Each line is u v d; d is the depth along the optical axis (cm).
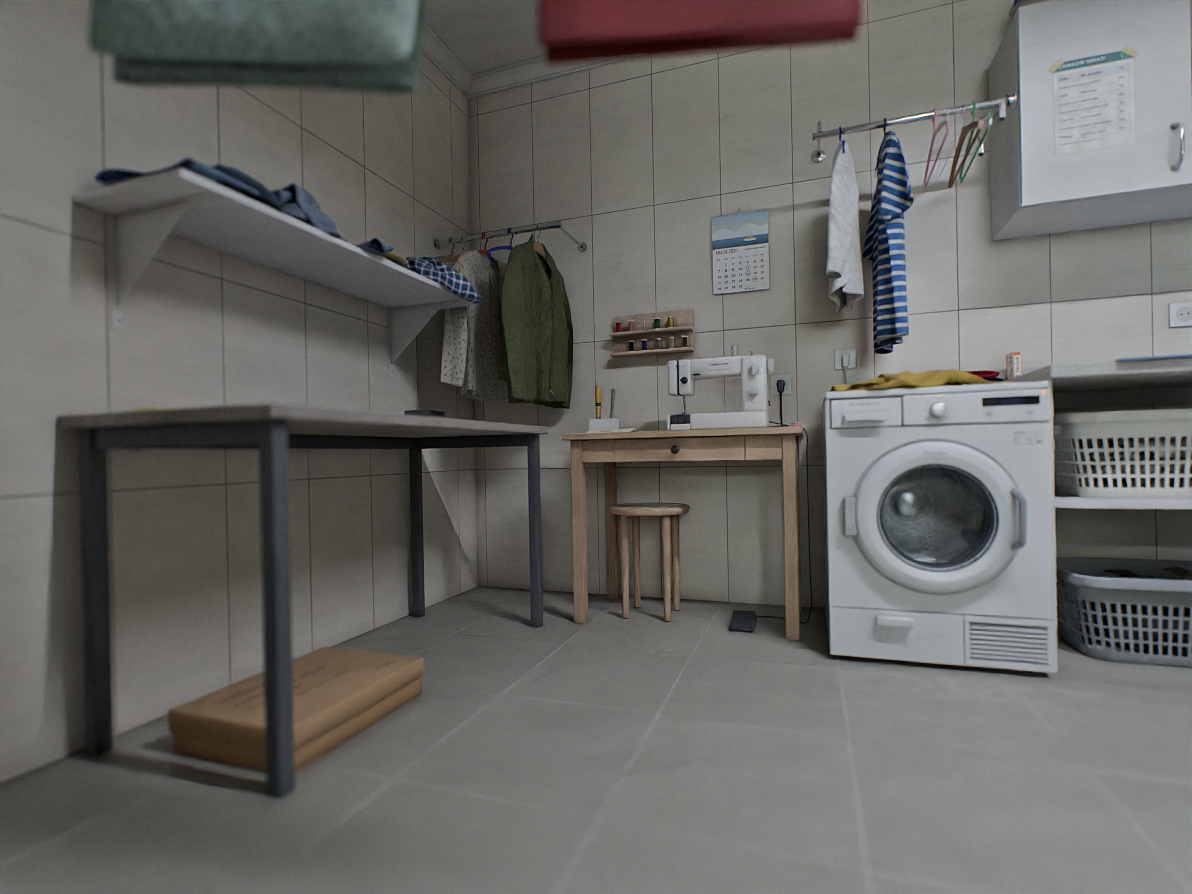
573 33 84.1
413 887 92.2
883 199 194.0
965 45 230.7
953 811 108.7
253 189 146.8
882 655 182.7
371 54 86.5
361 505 226.3
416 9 89.5
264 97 188.8
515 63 286.8
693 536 267.3
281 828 107.6
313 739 130.6
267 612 117.7
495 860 97.9
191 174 129.0
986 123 228.6
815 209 249.2
